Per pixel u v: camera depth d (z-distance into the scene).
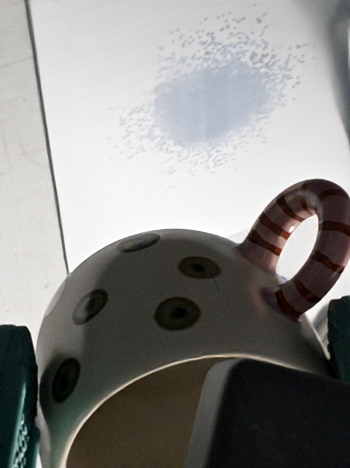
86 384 0.254
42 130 0.552
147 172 0.610
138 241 0.296
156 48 0.561
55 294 0.304
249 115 0.630
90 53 0.538
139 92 0.572
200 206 0.653
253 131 0.640
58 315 0.288
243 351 0.252
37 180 0.569
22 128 0.544
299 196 0.284
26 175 0.563
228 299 0.265
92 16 0.526
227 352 0.251
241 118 0.627
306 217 0.290
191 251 0.286
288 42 0.615
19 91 0.529
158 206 0.631
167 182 0.624
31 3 0.501
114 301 0.271
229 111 0.618
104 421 0.335
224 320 0.257
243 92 0.616
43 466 0.269
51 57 0.526
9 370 0.248
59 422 0.258
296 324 0.271
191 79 0.587
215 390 0.110
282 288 0.270
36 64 0.524
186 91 0.590
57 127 0.553
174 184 0.628
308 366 0.261
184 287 0.268
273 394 0.103
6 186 0.560
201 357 0.251
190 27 0.566
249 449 0.102
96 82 0.551
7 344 0.258
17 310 0.617
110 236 0.623
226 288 0.270
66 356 0.268
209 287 0.269
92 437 0.325
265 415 0.102
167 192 0.629
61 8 0.512
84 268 0.297
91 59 0.541
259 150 0.654
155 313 0.260
